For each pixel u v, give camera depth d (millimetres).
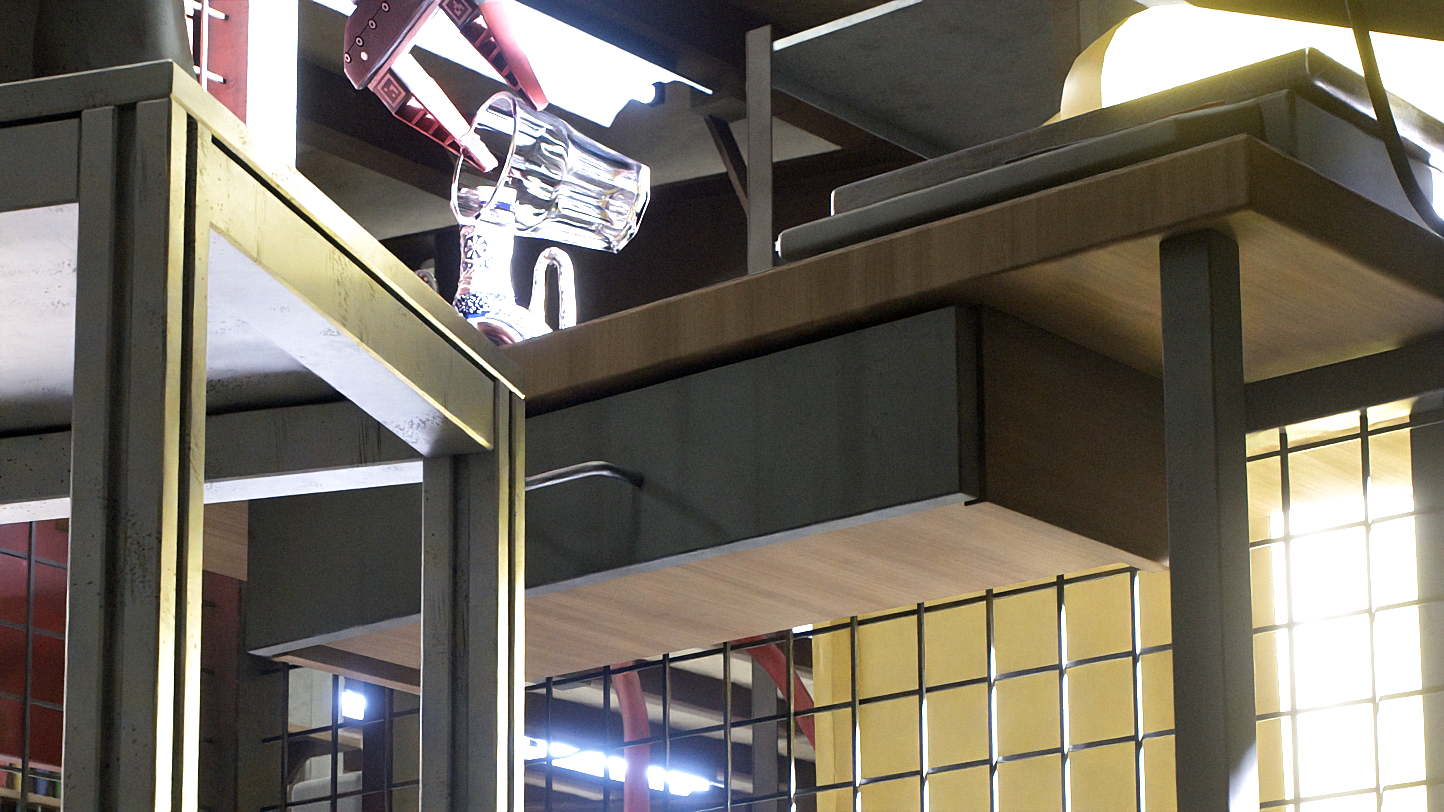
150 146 1416
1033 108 4279
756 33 4137
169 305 1404
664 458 2034
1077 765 2805
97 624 1386
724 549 2003
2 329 1700
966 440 1897
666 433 2036
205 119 1447
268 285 1521
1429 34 6405
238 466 1808
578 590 2134
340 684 7968
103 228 1417
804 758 16401
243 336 1706
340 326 1577
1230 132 1889
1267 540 2032
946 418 1901
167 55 1651
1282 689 2499
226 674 2581
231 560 2461
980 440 1913
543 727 15269
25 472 1852
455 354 1712
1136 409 2027
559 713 15465
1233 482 1795
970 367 1909
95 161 1424
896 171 2089
